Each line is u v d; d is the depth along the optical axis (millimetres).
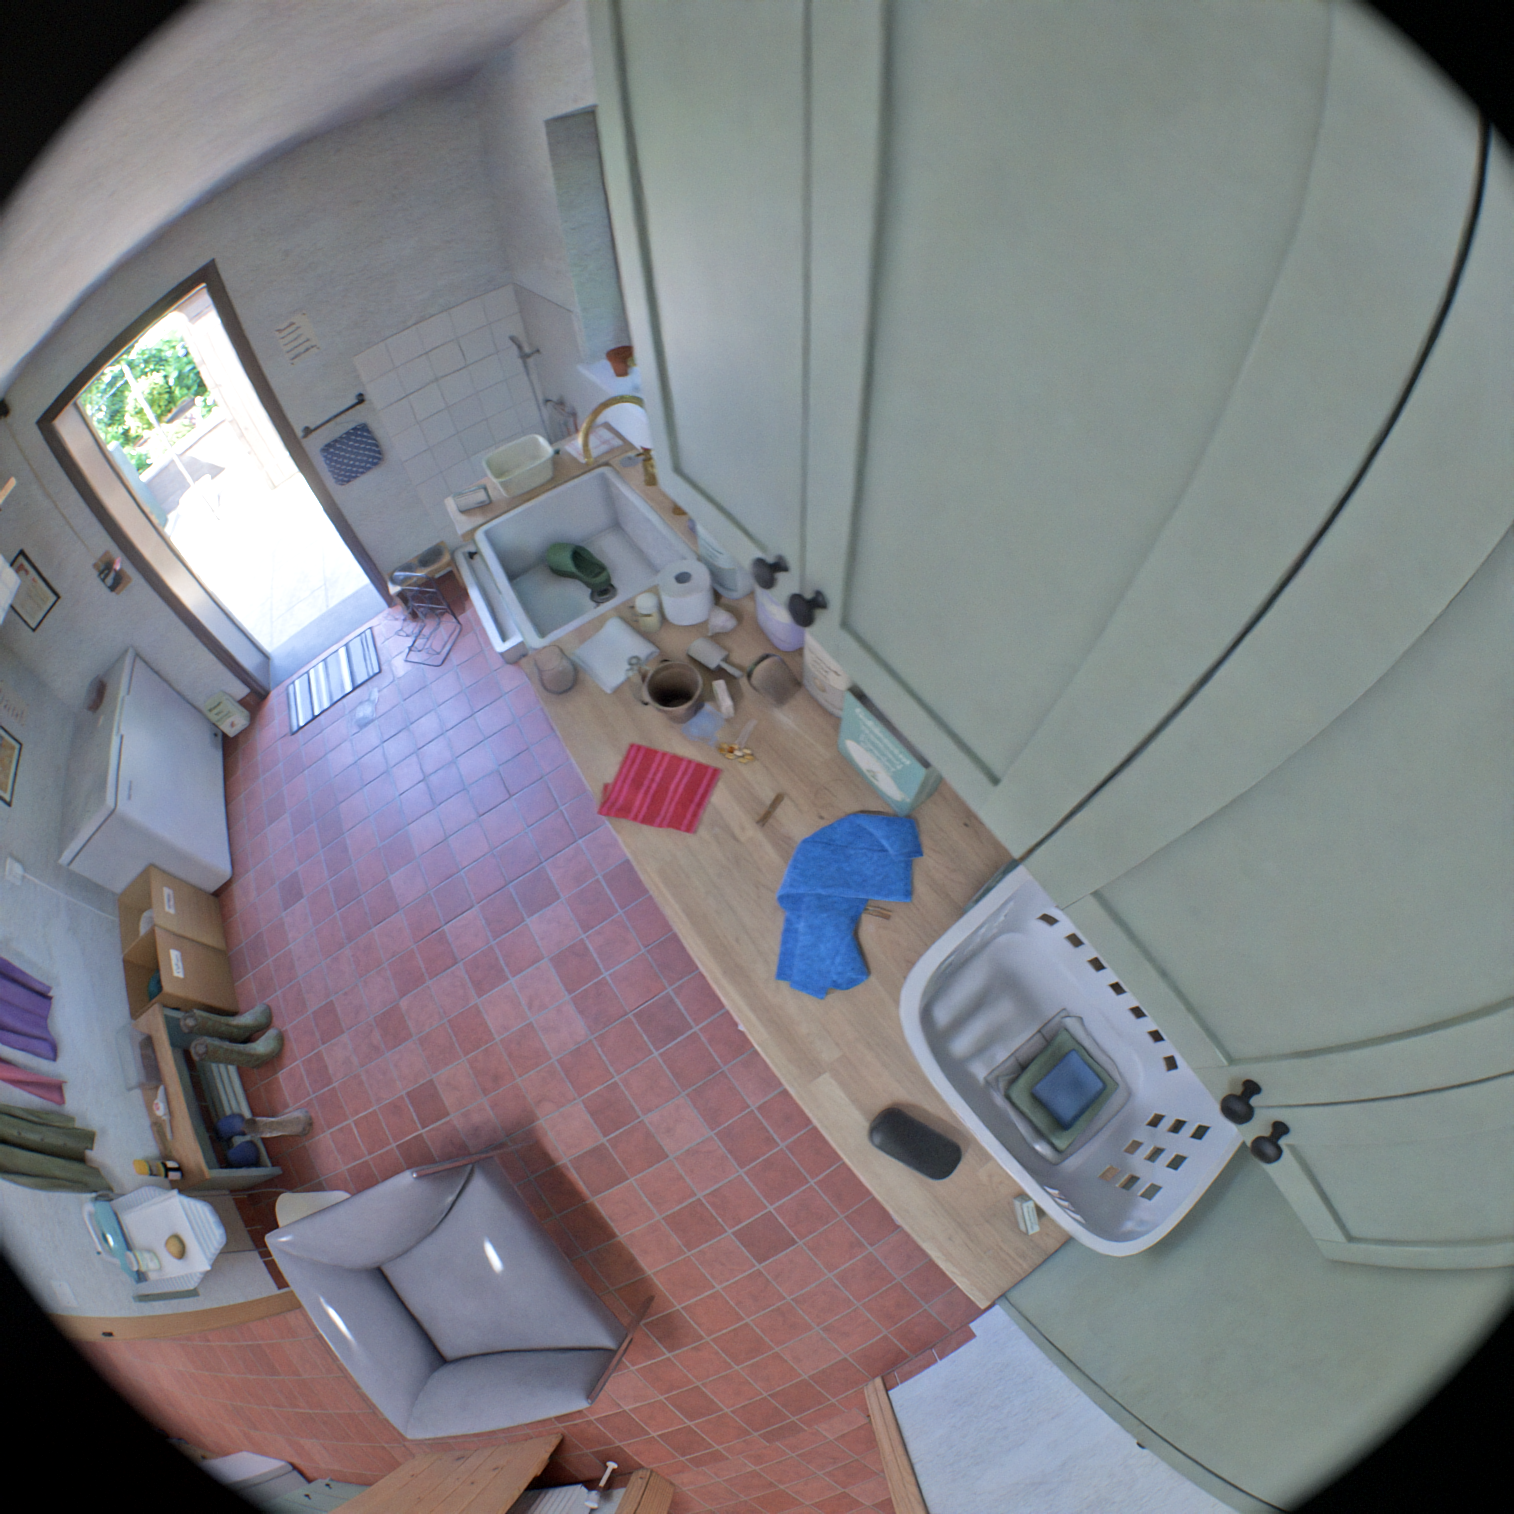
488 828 2017
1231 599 194
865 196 215
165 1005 1185
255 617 2696
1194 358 154
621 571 1730
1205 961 312
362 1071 1515
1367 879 176
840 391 337
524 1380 621
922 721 489
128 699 1440
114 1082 811
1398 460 98
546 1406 549
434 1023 1638
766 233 287
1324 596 152
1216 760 240
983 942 879
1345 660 153
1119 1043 821
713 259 357
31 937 696
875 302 271
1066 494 253
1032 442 251
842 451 375
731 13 157
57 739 1206
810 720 1170
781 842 1043
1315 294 91
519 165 1133
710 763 1126
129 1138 715
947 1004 884
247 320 1160
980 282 213
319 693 2356
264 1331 713
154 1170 702
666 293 441
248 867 1888
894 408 318
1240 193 90
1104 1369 300
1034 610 318
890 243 235
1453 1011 124
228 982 1575
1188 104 76
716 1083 1582
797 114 197
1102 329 180
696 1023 1682
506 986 1724
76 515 987
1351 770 172
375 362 1701
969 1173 734
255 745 2216
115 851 1230
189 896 1586
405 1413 442
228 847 1886
